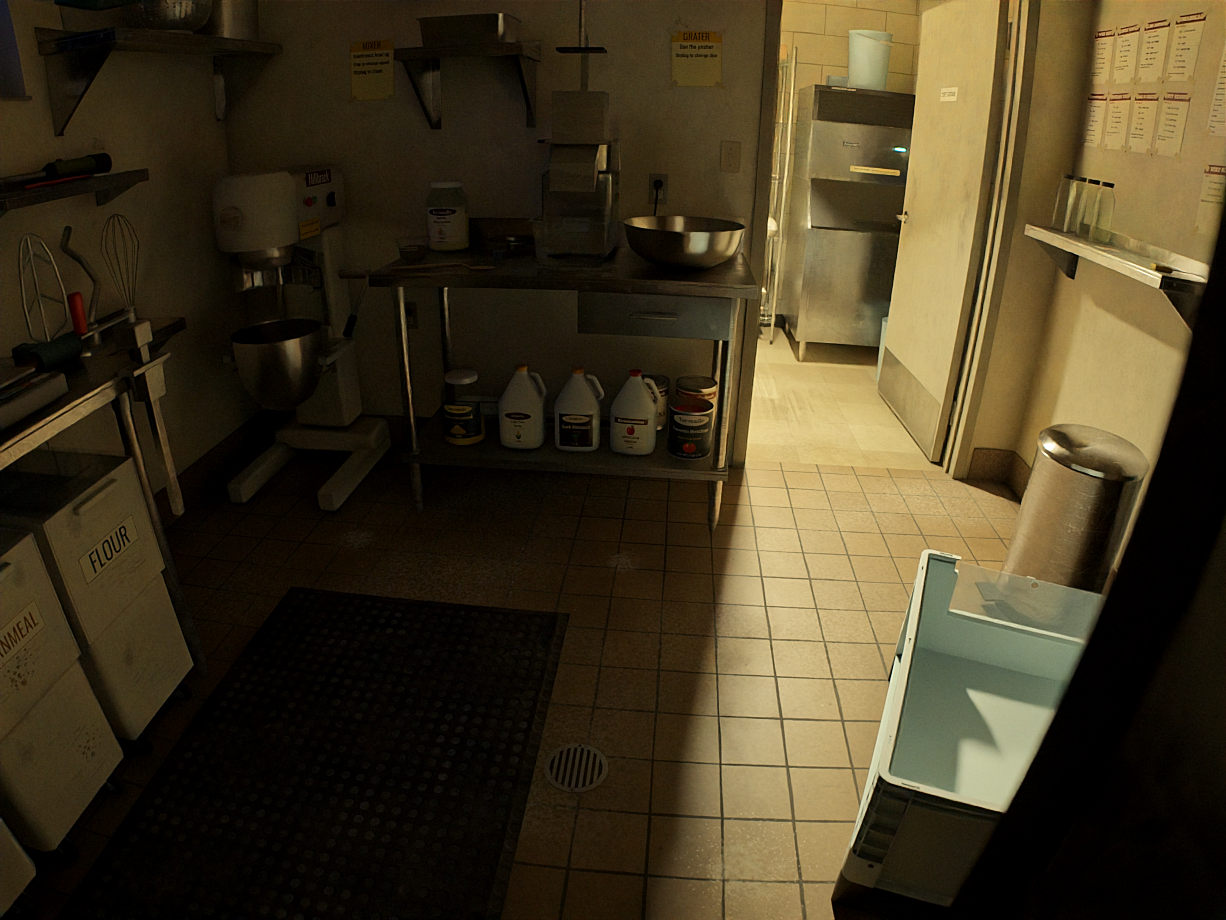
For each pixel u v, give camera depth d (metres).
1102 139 2.169
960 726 1.581
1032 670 1.727
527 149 2.573
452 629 2.053
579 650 1.992
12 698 1.070
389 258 2.794
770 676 1.907
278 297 2.659
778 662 1.958
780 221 4.373
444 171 2.628
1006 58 2.894
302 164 2.643
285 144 2.610
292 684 1.803
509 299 2.834
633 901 1.300
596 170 2.235
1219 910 0.117
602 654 1.979
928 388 3.178
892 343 3.695
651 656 1.976
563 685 1.863
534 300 2.829
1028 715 1.599
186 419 2.573
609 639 2.038
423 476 2.911
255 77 2.454
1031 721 1.580
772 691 1.854
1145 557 0.164
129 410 1.447
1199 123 1.639
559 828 1.457
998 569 2.373
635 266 2.334
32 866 1.081
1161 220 1.868
